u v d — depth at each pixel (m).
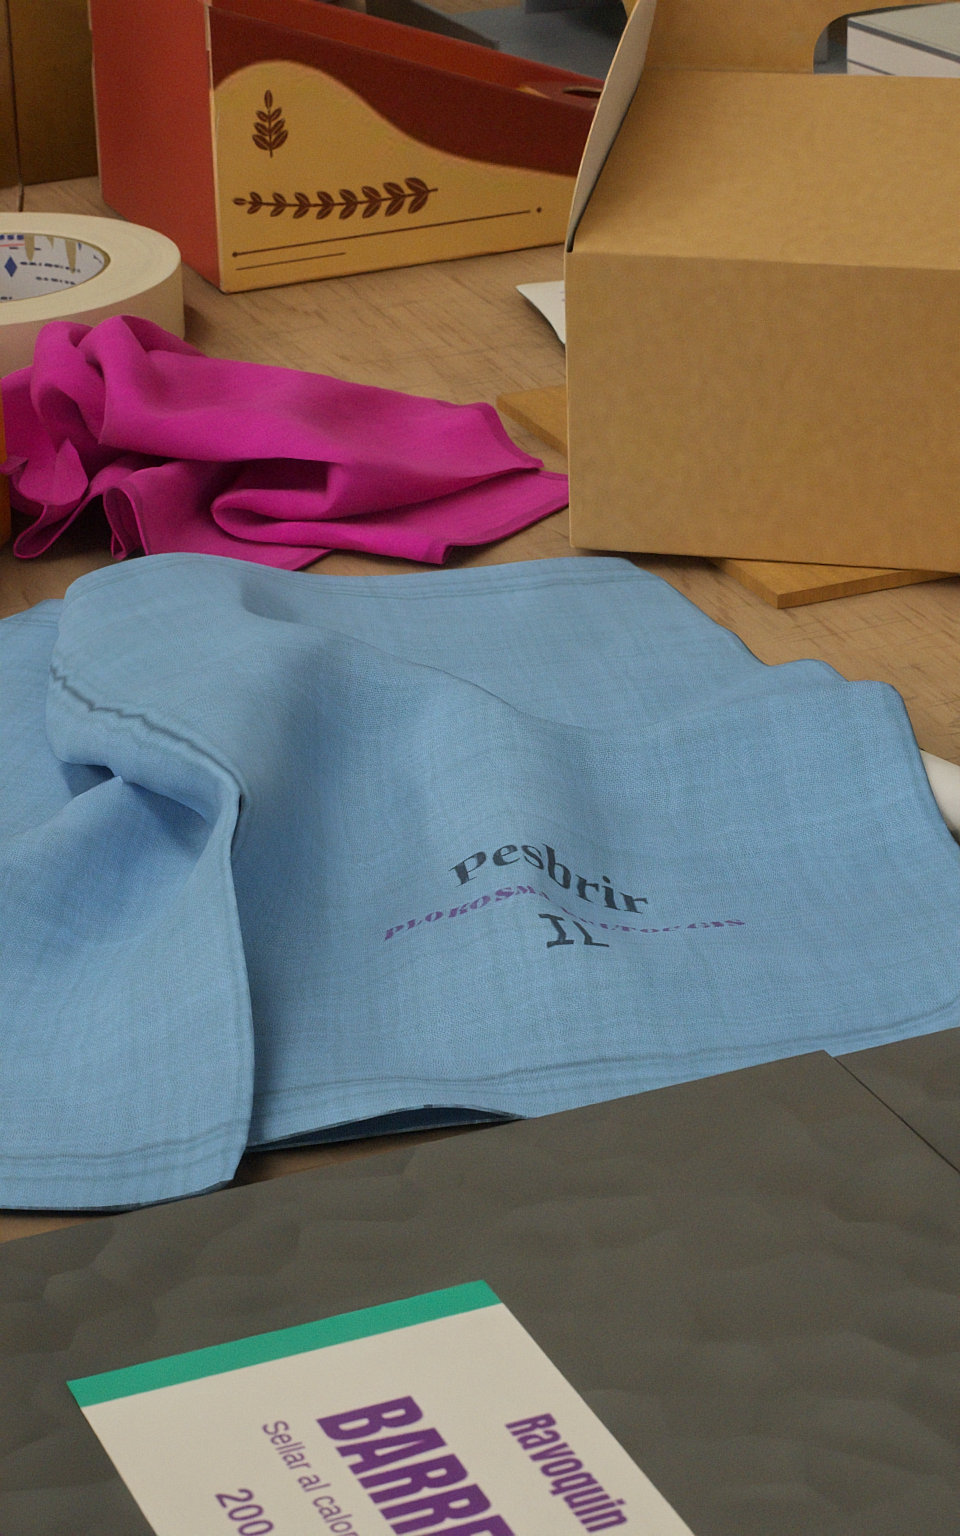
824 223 0.936
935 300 0.923
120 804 0.793
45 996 0.755
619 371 0.951
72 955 0.769
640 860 0.798
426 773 0.813
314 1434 0.560
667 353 0.946
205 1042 0.712
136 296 1.122
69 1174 0.690
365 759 0.826
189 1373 0.576
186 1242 0.612
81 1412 0.568
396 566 0.979
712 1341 0.581
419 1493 0.545
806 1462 0.550
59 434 1.020
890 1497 0.541
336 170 1.205
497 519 1.002
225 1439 0.559
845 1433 0.556
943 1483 0.544
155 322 1.133
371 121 1.204
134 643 0.864
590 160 0.944
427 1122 0.706
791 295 0.931
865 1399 0.564
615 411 0.955
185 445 0.985
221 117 1.183
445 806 0.801
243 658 0.812
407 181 1.217
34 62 1.324
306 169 1.201
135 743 0.790
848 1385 0.568
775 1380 0.570
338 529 0.982
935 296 0.922
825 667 0.858
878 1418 0.560
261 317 1.183
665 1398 0.567
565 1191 0.624
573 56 1.470
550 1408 0.565
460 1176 0.630
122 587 0.920
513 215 1.236
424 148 1.215
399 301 1.194
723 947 0.756
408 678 0.836
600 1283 0.597
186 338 1.166
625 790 0.814
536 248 1.245
